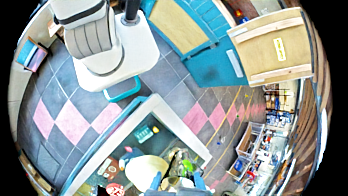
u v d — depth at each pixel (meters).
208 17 0.699
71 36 0.087
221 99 2.083
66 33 0.076
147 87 1.354
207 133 1.944
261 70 0.674
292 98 2.715
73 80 0.879
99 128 1.080
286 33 0.253
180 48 1.273
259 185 3.395
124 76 0.328
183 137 0.514
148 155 0.426
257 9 1.811
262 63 0.624
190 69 1.563
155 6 0.822
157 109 0.442
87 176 0.282
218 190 2.807
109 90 0.906
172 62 1.498
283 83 2.998
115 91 0.935
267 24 0.353
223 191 3.075
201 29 0.816
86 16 0.070
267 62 0.577
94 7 0.065
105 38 0.133
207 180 2.214
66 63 0.789
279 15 0.200
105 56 0.219
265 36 0.442
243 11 2.388
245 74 0.864
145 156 0.416
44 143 0.539
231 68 0.966
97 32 0.115
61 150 0.740
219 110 2.071
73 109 0.898
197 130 1.805
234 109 2.405
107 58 0.229
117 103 1.186
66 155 0.779
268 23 0.340
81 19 0.072
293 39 0.221
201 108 1.812
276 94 3.706
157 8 0.840
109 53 0.219
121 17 0.281
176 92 1.558
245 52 0.685
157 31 1.209
